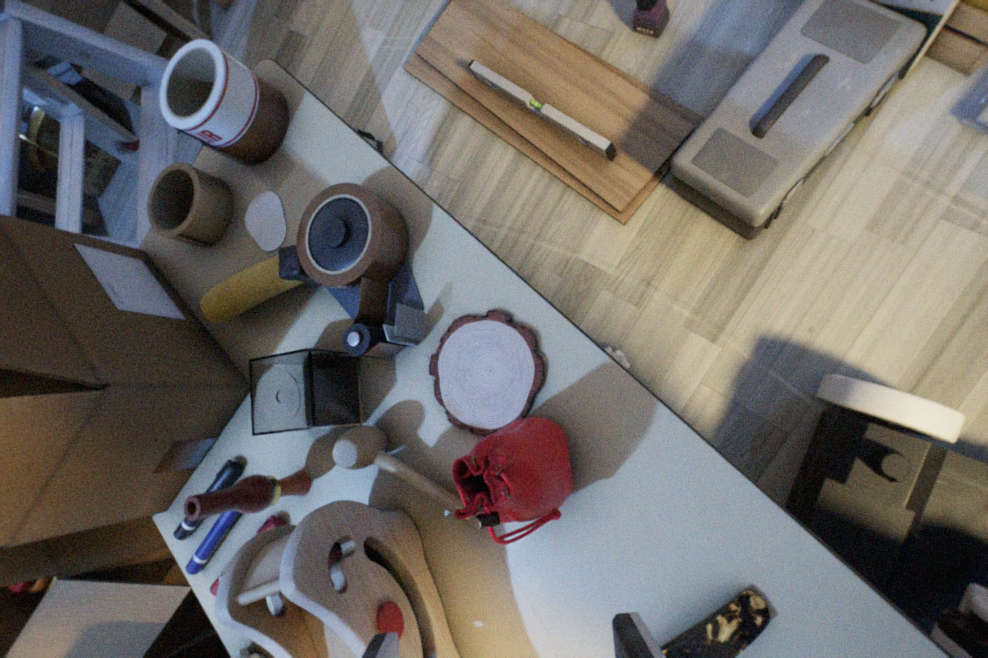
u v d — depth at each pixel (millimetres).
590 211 1217
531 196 1280
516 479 344
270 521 561
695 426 1084
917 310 954
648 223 1162
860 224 1002
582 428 453
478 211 1334
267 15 1714
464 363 497
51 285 522
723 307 1084
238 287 570
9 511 468
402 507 516
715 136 951
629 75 1195
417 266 536
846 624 366
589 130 1150
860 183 1008
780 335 1038
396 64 1484
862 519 802
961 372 920
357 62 1542
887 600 359
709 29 1149
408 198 548
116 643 664
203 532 619
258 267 563
